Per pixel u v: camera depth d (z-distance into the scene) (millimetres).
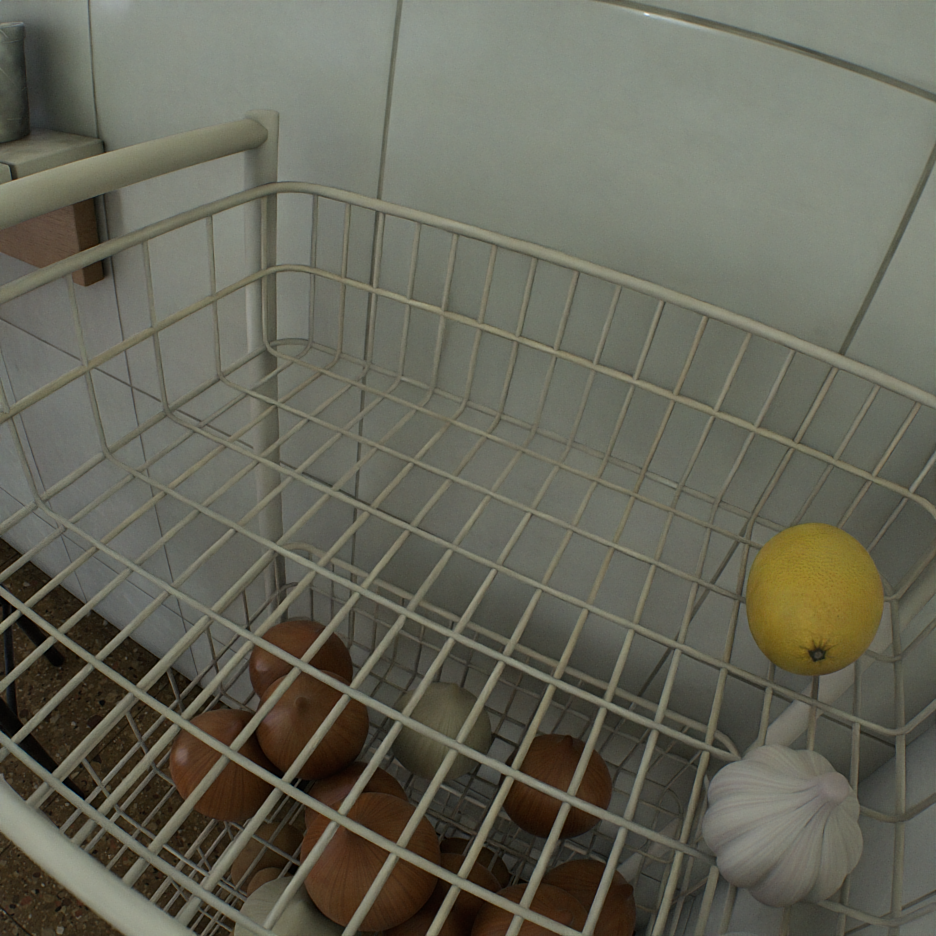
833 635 206
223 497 582
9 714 609
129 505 690
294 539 563
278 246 396
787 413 304
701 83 243
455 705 432
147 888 674
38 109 428
